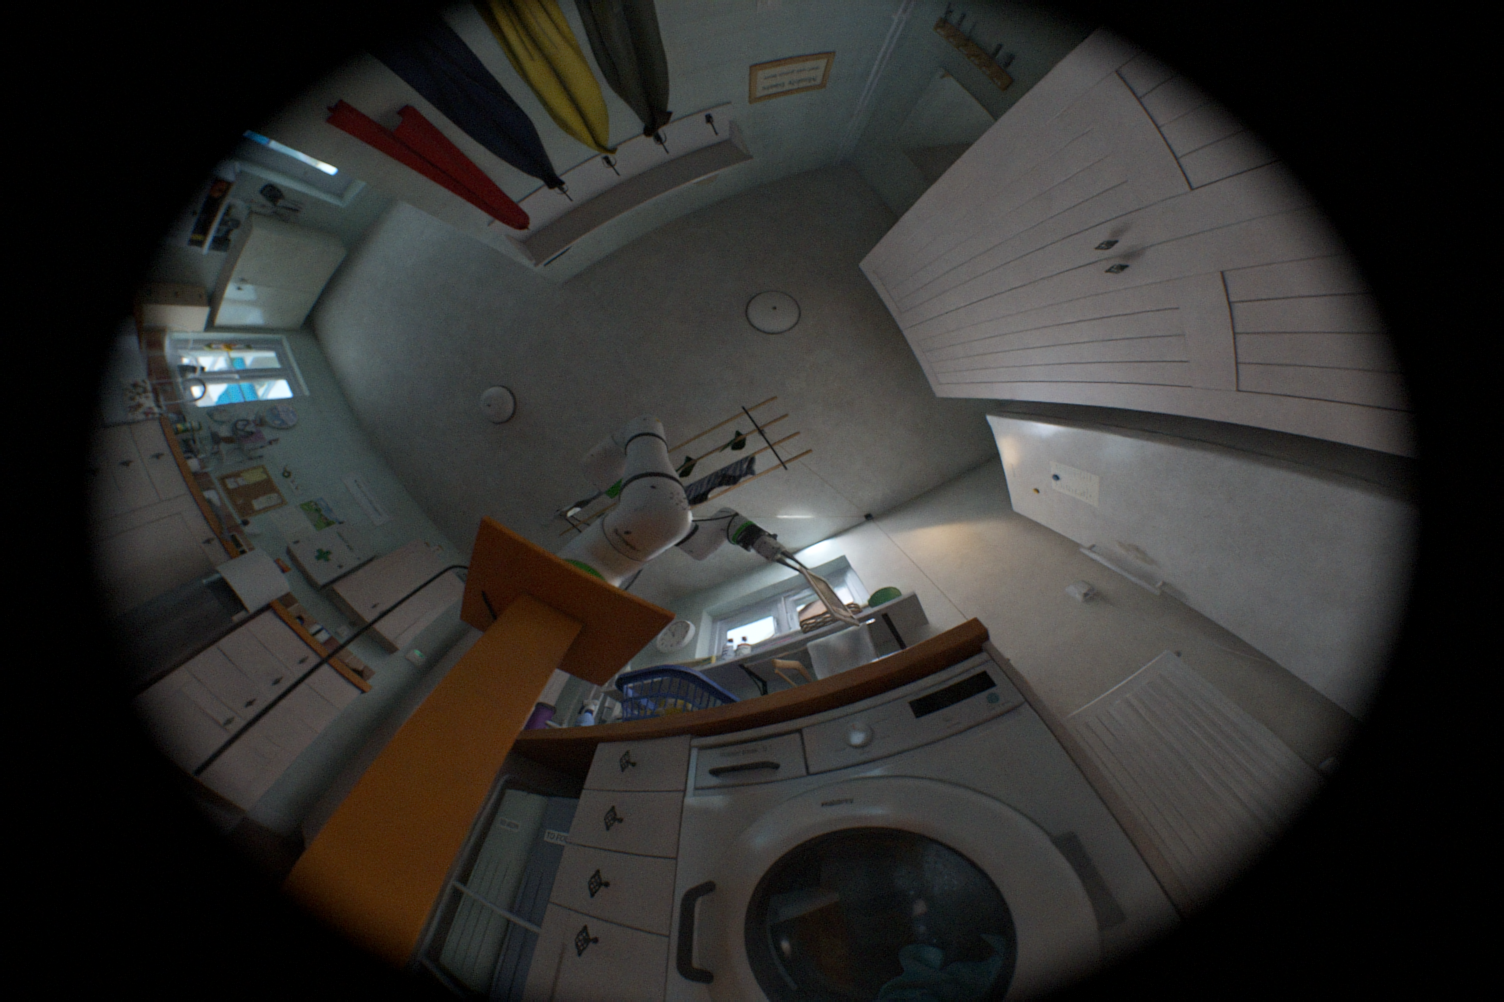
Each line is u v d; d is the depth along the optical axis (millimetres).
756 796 336
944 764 274
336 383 1369
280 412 897
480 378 1541
